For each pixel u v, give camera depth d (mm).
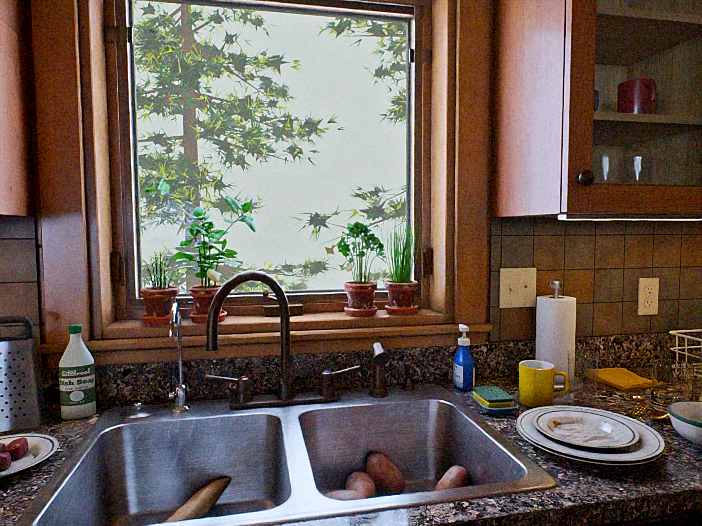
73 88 1123
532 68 1159
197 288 1241
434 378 1356
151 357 1199
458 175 1332
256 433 1119
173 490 1082
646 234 1481
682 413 1006
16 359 1037
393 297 1369
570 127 1035
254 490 1118
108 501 1017
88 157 1158
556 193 1077
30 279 1139
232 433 1108
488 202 1378
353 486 1082
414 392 1259
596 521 753
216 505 1096
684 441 966
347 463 1164
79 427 1048
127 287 1311
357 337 1293
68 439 988
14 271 1131
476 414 1113
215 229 1272
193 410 1139
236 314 1369
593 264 1450
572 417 1023
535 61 1147
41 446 916
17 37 1065
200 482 1094
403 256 1374
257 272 1095
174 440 1082
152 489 1073
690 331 1433
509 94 1264
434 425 1202
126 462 1058
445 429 1186
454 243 1357
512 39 1245
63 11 1109
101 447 1005
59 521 781
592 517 751
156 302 1222
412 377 1342
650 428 958
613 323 1477
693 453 914
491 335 1395
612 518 758
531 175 1172
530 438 916
